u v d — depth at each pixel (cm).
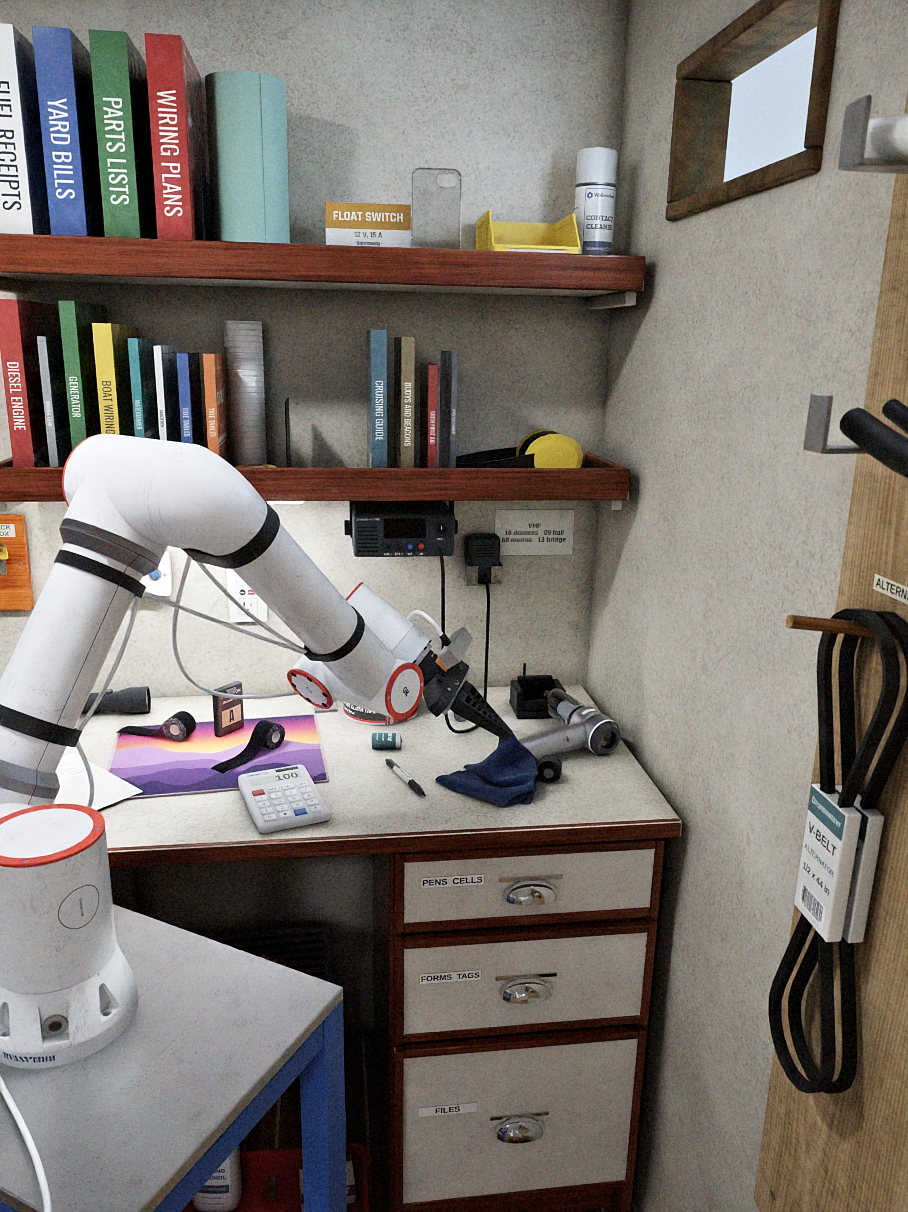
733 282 114.0
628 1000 140.5
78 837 89.1
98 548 101.1
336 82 147.6
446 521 149.0
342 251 132.8
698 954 129.0
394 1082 138.5
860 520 85.1
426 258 134.7
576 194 147.5
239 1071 88.8
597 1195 157.6
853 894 83.9
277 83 133.4
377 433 143.6
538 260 136.9
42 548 161.4
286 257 132.0
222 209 136.1
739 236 112.2
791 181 99.5
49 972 87.9
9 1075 87.8
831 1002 85.8
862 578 85.0
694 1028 131.0
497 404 165.3
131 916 112.2
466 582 168.9
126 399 143.7
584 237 147.5
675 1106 138.9
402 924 131.0
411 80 149.0
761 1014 110.2
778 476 103.6
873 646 83.5
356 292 156.8
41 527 160.4
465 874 130.5
